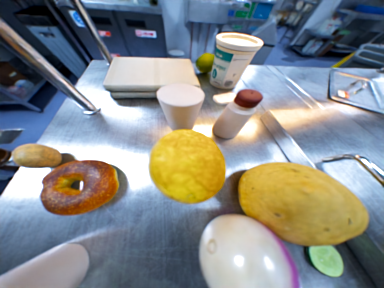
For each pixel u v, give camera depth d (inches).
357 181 6.89
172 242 5.67
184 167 3.73
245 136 9.85
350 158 6.27
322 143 8.37
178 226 6.04
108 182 6.10
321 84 16.31
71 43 50.82
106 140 8.58
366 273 5.59
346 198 4.00
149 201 6.58
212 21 52.98
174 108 5.39
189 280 5.02
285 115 9.82
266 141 9.72
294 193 3.76
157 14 42.16
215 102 12.14
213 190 4.45
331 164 7.42
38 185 6.60
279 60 110.89
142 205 6.45
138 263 5.19
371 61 27.15
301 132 8.83
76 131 8.81
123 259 5.22
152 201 6.59
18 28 56.15
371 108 13.37
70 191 5.93
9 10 50.75
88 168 6.27
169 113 5.98
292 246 5.95
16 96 44.28
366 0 100.40
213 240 4.10
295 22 178.99
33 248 5.19
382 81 18.54
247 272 3.11
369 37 120.33
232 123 7.68
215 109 11.51
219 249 3.75
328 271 5.38
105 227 5.79
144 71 11.63
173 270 5.15
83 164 6.46
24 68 54.13
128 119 9.89
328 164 7.40
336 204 3.57
